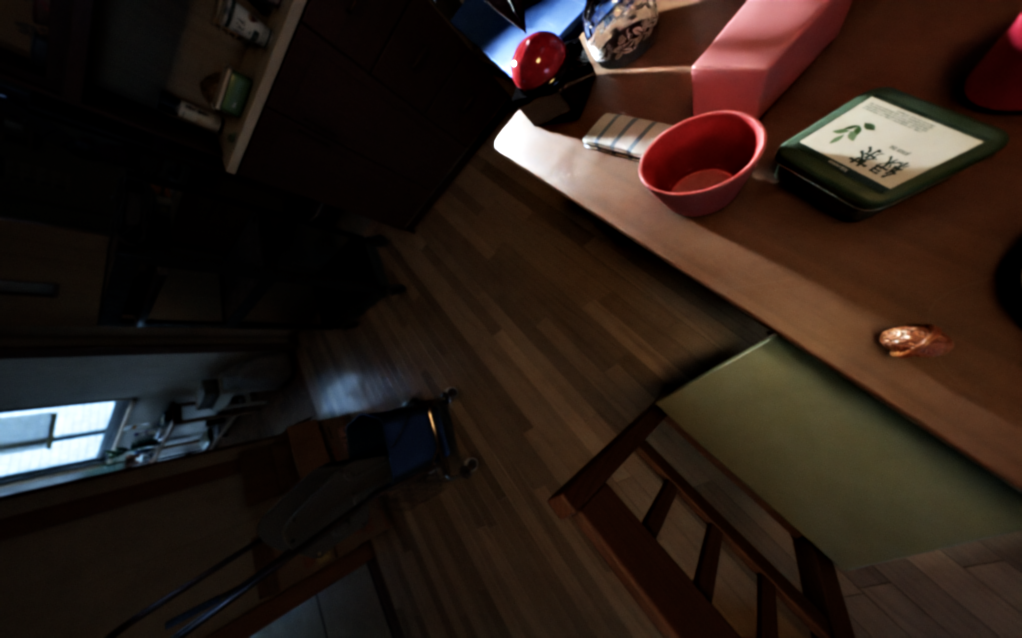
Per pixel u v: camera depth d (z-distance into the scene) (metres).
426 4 1.009
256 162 1.157
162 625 1.192
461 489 1.441
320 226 1.691
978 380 0.242
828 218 0.300
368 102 1.163
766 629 0.317
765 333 0.865
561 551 1.137
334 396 2.203
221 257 1.741
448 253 1.660
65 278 1.469
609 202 0.431
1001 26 0.253
